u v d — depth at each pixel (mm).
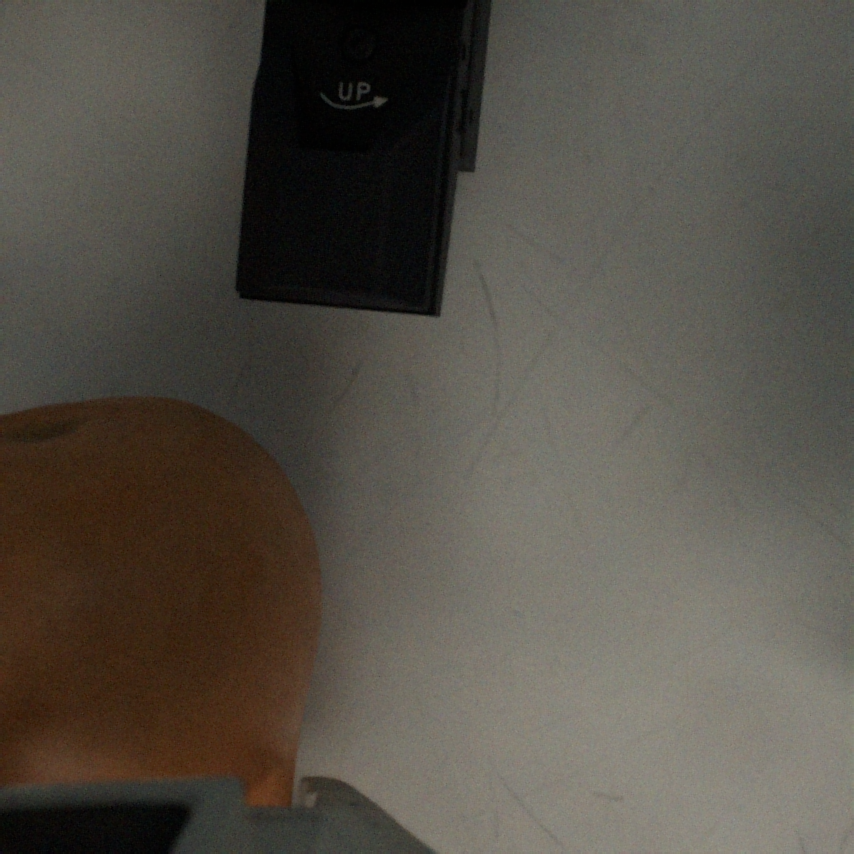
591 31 200
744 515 199
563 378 204
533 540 206
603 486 203
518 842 209
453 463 208
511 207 204
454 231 206
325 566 213
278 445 213
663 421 201
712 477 200
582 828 207
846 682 198
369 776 213
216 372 215
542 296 204
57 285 219
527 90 203
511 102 203
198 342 215
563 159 202
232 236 213
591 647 205
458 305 206
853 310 195
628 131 200
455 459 208
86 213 218
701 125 198
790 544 198
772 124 196
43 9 217
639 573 203
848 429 196
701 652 202
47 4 217
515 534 206
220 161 213
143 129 215
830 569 197
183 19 213
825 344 196
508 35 203
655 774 204
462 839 210
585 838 207
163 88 214
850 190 194
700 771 203
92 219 218
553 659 206
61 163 218
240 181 212
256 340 213
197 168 214
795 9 195
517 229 204
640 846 205
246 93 211
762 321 198
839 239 195
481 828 210
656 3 198
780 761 200
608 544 204
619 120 200
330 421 211
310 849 114
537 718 207
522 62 203
